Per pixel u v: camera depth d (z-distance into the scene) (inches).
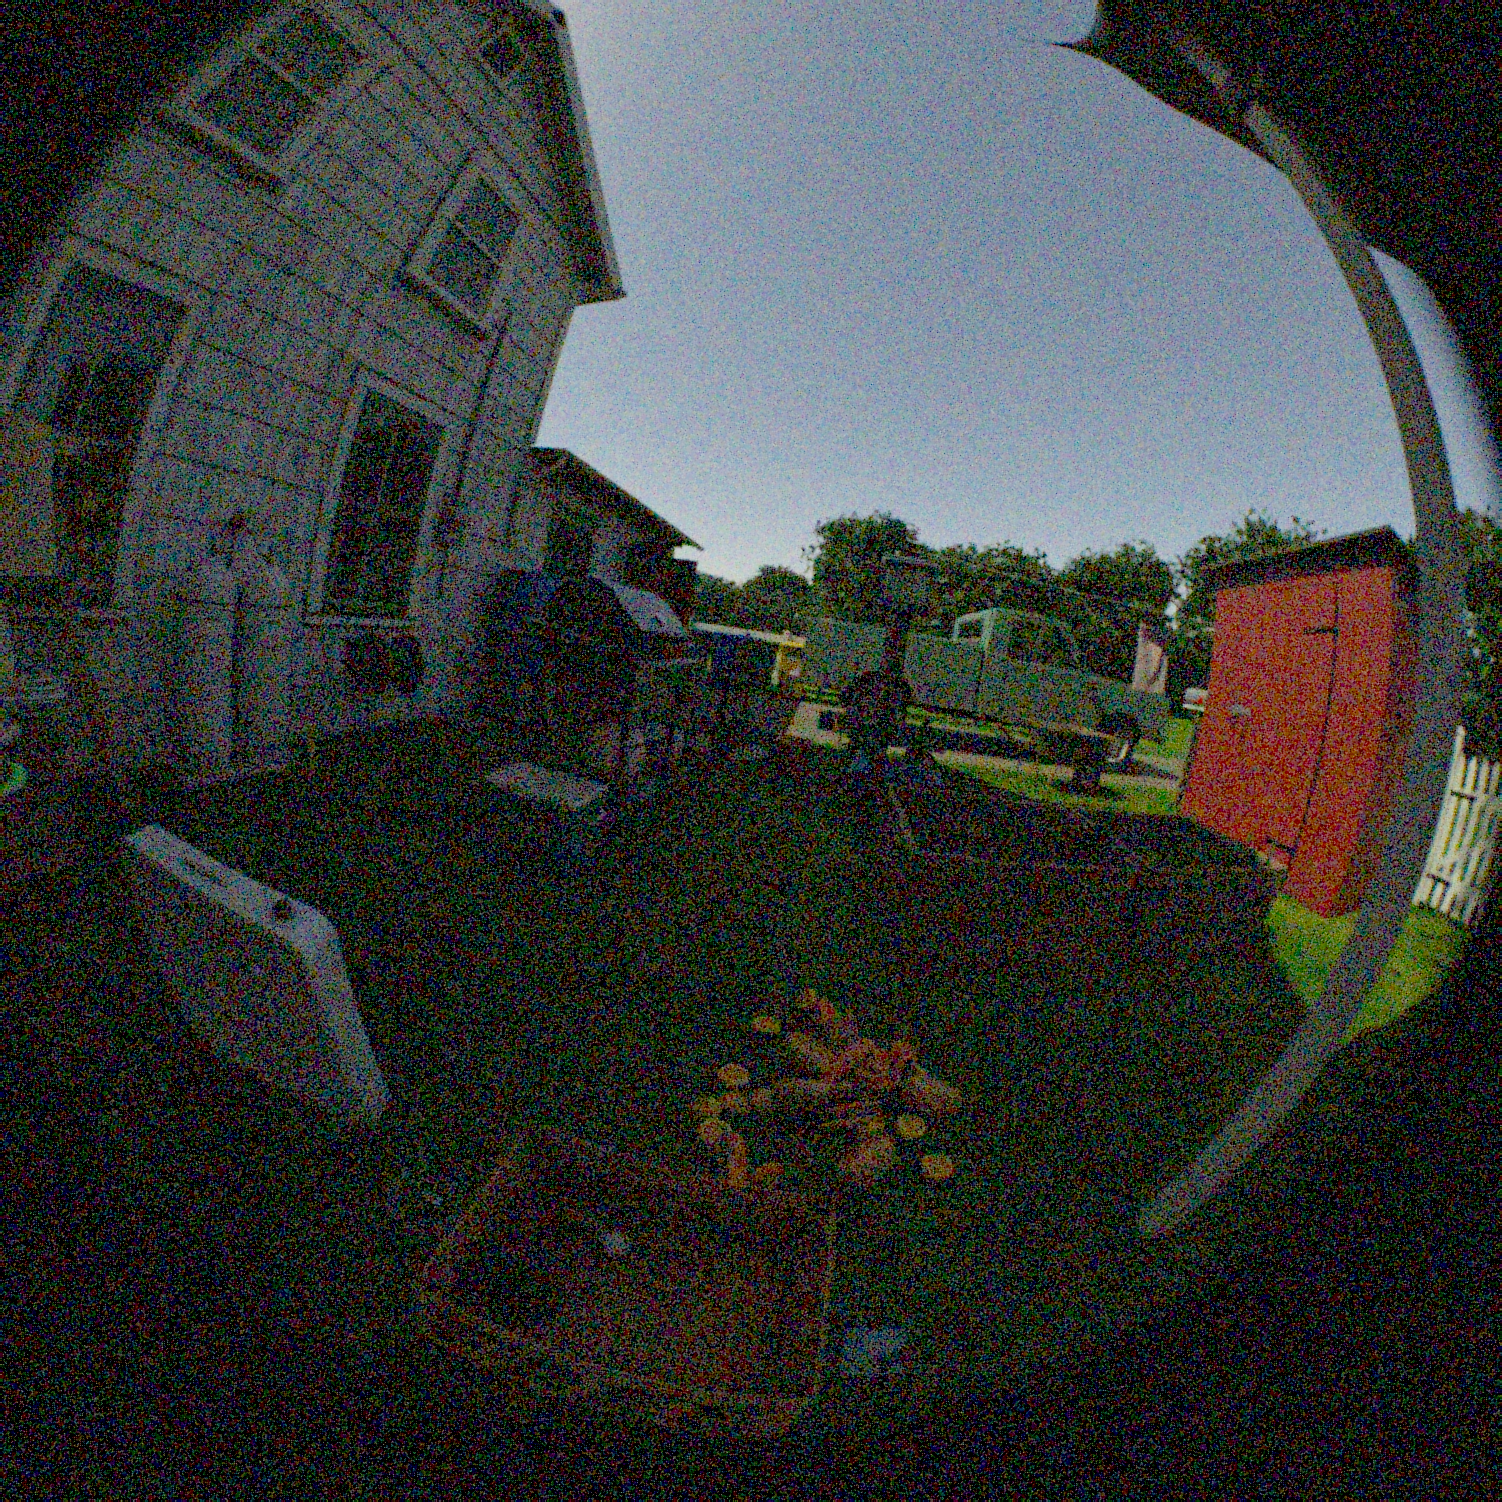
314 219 47.62
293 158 32.11
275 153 27.87
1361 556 37.72
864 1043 31.83
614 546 233.29
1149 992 36.54
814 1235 13.01
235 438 54.60
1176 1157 11.65
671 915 59.31
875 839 79.45
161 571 45.23
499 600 144.54
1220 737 89.81
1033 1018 38.07
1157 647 123.26
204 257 29.85
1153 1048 26.46
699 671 330.23
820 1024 39.32
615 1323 7.45
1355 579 40.31
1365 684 36.90
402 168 59.23
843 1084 29.38
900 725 170.40
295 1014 15.27
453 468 120.25
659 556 241.08
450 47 40.91
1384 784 29.25
